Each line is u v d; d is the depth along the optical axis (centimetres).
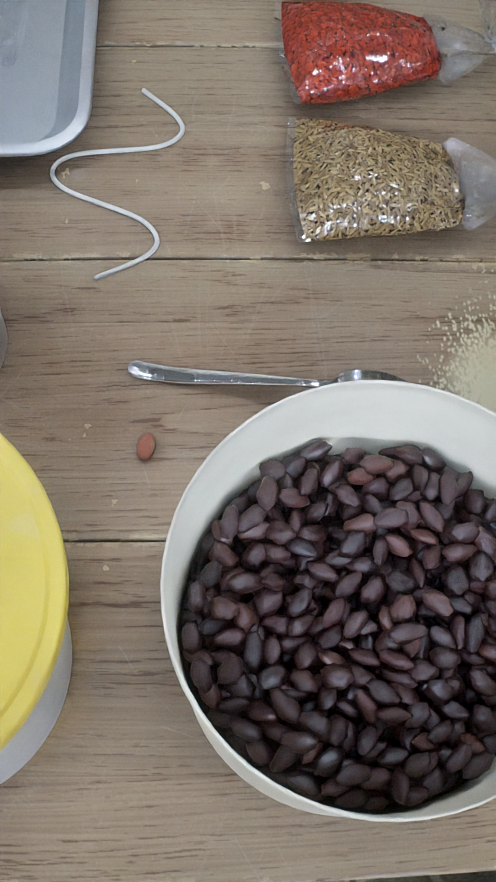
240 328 48.9
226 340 48.6
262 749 34.8
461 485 38.5
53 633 31.6
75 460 45.8
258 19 57.3
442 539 37.9
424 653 36.4
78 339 48.3
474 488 40.1
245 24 57.0
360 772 33.9
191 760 40.8
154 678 42.1
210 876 39.0
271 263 50.5
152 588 43.6
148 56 55.7
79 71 52.4
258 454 38.1
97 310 49.0
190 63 55.6
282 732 34.7
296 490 38.1
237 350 48.4
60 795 40.0
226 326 48.9
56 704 39.0
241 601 37.4
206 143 53.3
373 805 34.9
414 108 55.1
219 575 37.1
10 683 31.1
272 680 35.3
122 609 43.2
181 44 56.3
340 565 37.9
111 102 54.2
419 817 30.1
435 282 50.5
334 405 37.1
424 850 39.8
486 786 33.1
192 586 36.1
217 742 34.3
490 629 36.6
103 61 55.4
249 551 37.6
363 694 34.9
